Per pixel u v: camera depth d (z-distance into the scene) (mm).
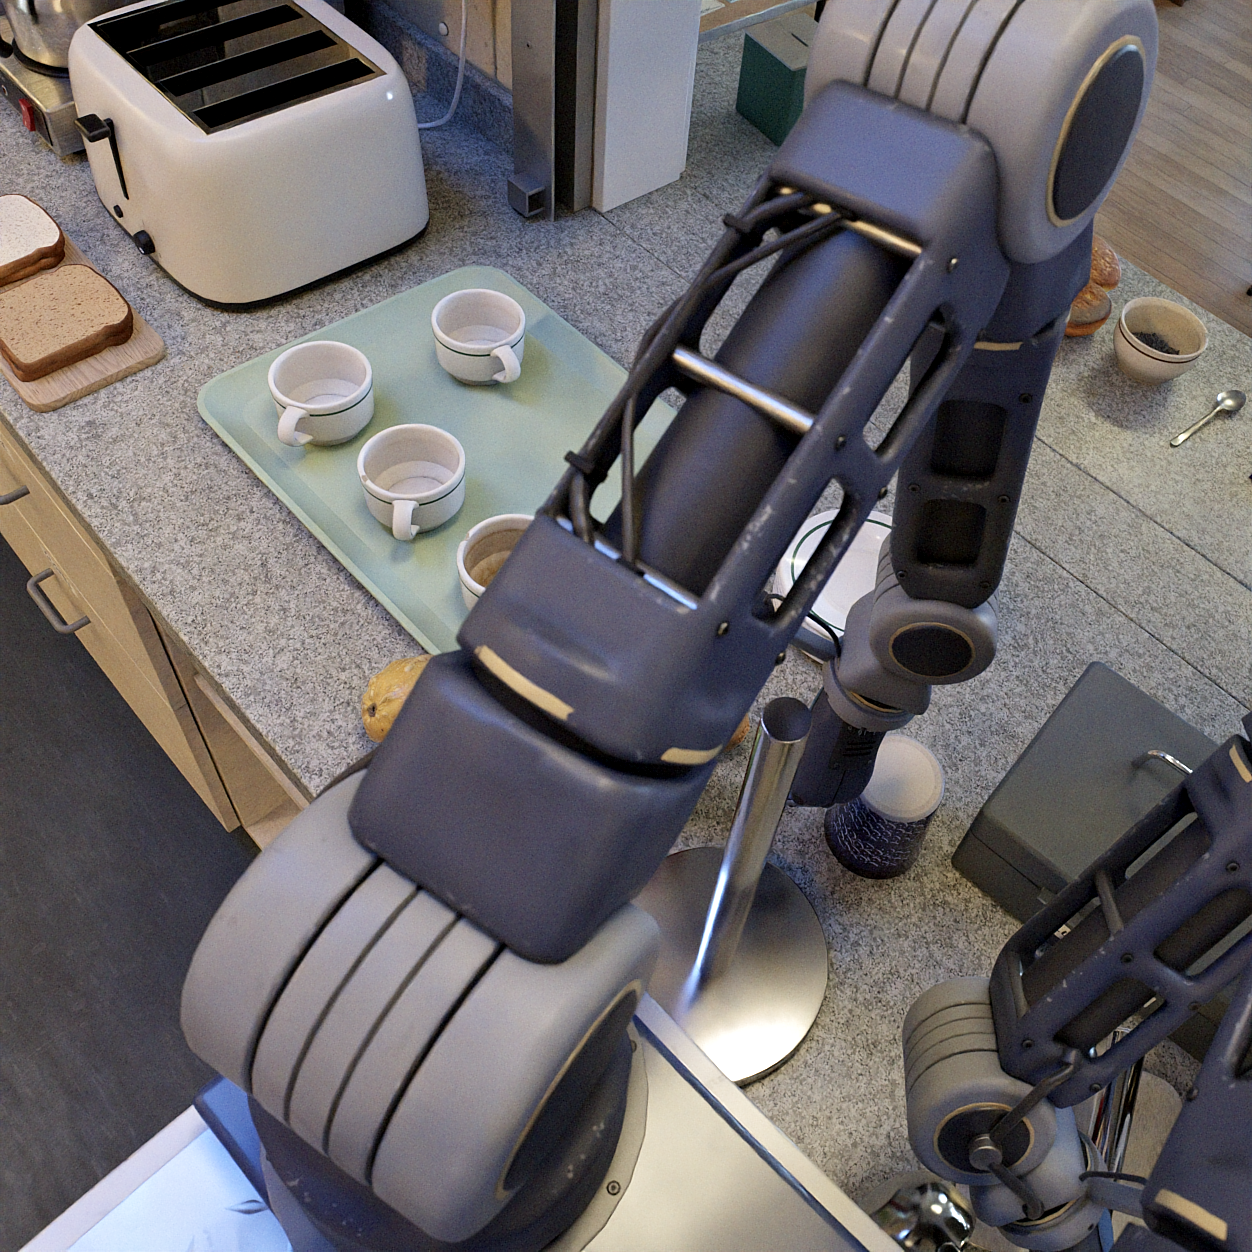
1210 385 1347
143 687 1436
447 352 1097
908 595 620
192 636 915
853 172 380
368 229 1188
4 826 1632
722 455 374
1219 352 1391
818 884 874
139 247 1135
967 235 373
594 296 1259
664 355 386
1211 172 3433
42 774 1693
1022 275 450
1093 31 365
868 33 388
